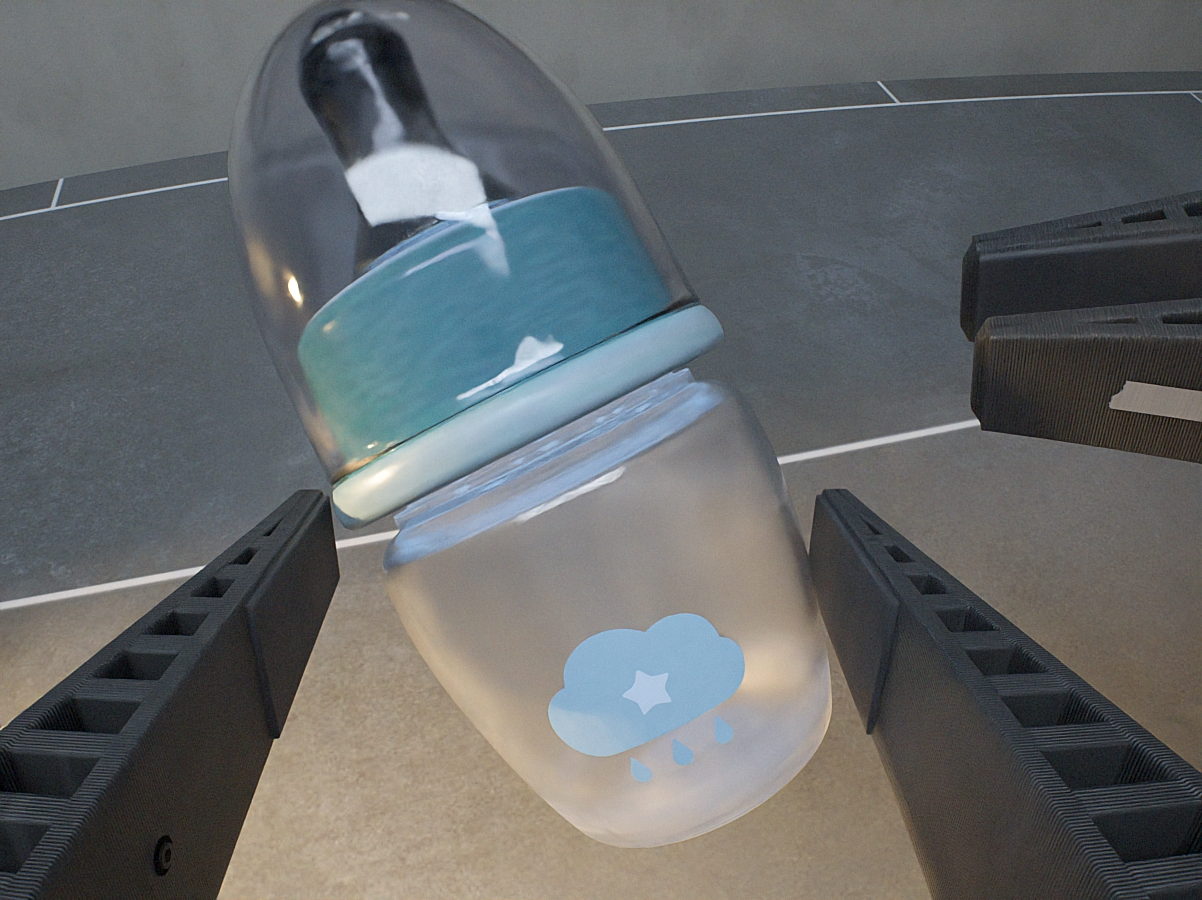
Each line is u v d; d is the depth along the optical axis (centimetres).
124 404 37.6
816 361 40.6
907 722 9.5
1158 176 53.0
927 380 40.0
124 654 8.4
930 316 42.9
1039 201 50.1
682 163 50.9
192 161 50.1
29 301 41.9
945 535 34.5
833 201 49.0
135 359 39.4
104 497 34.4
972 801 7.8
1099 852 5.9
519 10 60.3
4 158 57.6
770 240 46.4
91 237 45.3
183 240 45.2
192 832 8.0
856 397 39.2
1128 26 73.4
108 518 33.7
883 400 39.1
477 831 26.8
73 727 7.7
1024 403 10.6
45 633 30.4
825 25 67.1
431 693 29.7
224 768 8.8
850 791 27.9
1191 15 73.8
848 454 37.0
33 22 51.3
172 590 31.8
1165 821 6.4
